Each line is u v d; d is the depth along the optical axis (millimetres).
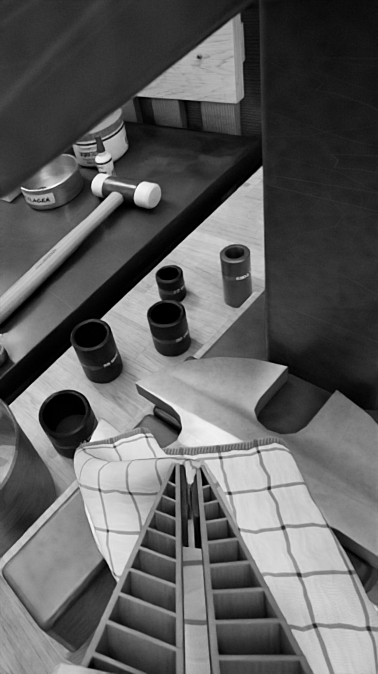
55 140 57
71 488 353
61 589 255
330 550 204
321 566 202
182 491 172
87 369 517
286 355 280
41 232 734
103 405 507
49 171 829
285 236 223
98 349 487
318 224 205
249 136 731
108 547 231
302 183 198
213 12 64
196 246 617
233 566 134
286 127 187
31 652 378
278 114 186
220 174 668
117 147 780
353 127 169
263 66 180
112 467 233
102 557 258
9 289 634
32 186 831
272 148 198
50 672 365
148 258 641
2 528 388
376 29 145
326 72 164
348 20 149
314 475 234
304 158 190
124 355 541
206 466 188
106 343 487
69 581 256
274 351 286
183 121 792
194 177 685
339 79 162
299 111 179
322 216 201
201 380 292
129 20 56
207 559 137
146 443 273
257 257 567
